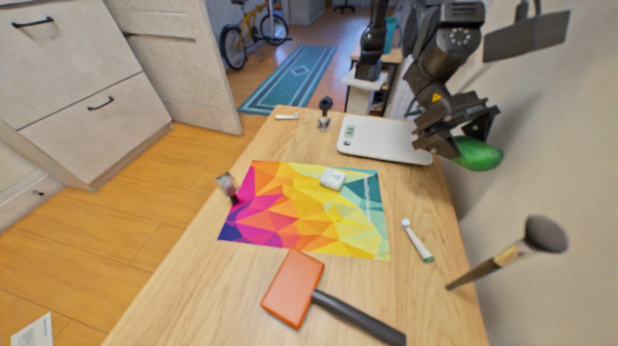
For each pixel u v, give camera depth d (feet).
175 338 0.848
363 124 1.792
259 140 1.759
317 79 7.233
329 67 8.048
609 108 0.633
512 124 1.010
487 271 0.725
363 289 0.960
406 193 1.341
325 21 13.763
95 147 3.683
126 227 3.362
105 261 2.986
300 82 7.085
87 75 3.390
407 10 5.249
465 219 1.233
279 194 1.352
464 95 1.010
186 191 3.863
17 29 2.638
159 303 0.935
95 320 2.496
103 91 3.641
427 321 0.872
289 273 0.931
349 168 1.506
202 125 5.229
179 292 0.965
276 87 6.846
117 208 3.625
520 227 0.857
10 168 3.340
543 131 0.838
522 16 0.705
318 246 1.105
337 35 11.277
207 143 4.860
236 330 0.862
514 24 0.688
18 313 2.561
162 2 3.359
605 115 0.639
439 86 1.025
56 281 2.811
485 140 1.076
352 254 1.072
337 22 13.490
